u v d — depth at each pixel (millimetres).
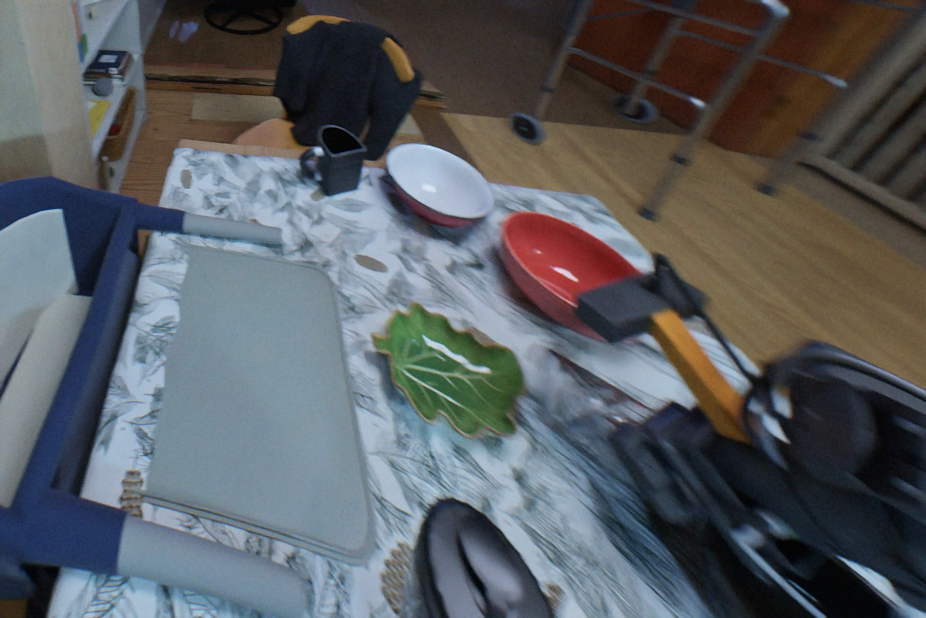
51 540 465
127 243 714
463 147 1960
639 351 637
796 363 399
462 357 603
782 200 1800
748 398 431
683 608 474
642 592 477
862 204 1803
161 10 3260
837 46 1771
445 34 2894
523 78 2444
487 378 587
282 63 1391
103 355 647
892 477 347
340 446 534
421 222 781
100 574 466
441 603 307
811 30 1768
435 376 587
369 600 457
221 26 2963
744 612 431
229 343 614
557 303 616
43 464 501
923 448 334
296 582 446
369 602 457
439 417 539
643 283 505
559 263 715
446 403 564
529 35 2881
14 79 927
